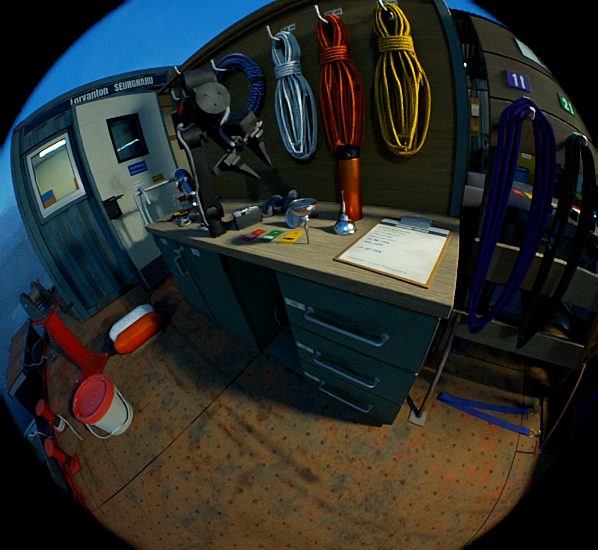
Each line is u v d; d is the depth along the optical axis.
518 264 0.476
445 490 0.515
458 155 0.531
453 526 0.343
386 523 0.475
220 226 0.788
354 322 0.567
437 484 0.552
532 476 0.303
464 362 0.982
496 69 0.281
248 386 1.116
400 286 0.415
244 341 1.238
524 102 0.260
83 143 1.209
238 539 0.469
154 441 0.854
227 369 1.225
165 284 2.174
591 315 0.568
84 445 0.736
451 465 0.598
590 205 0.230
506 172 0.390
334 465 0.732
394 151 0.611
